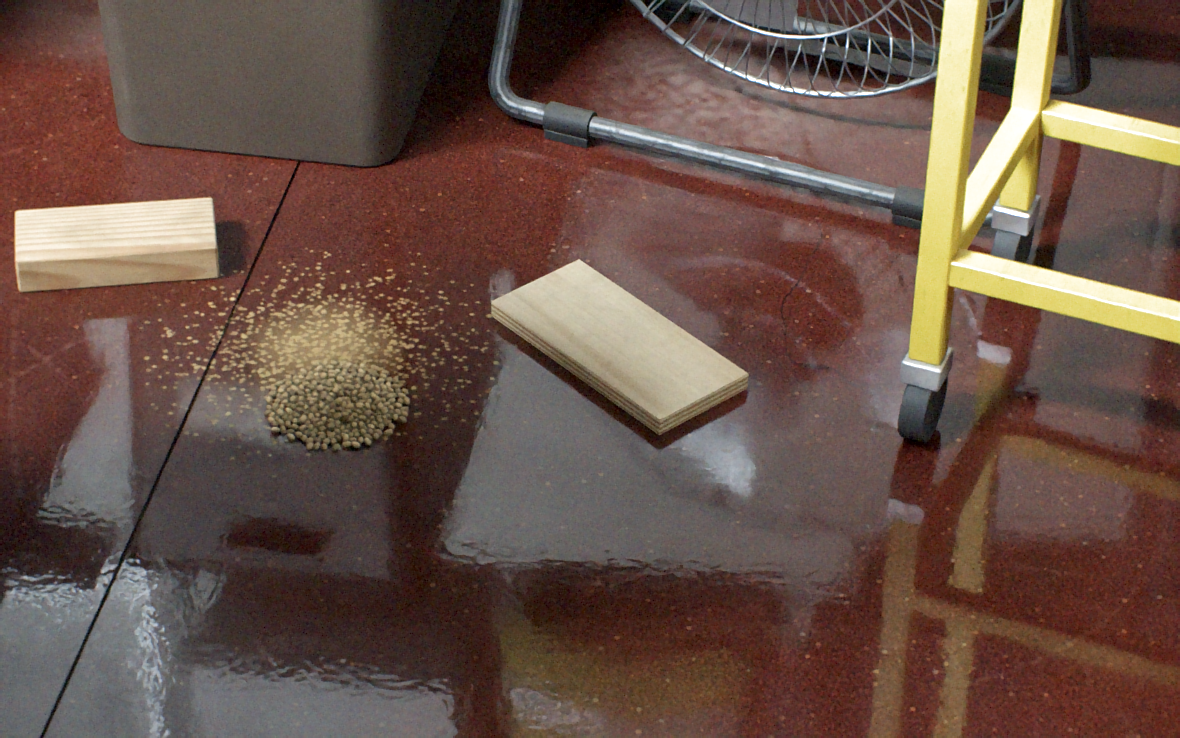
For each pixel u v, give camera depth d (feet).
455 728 7.698
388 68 9.600
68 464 8.549
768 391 8.887
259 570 8.188
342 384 8.821
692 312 9.208
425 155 9.904
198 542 8.280
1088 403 8.867
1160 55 10.507
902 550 8.305
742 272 9.387
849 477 8.563
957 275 8.303
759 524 8.385
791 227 9.597
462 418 8.755
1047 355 9.058
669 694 7.816
